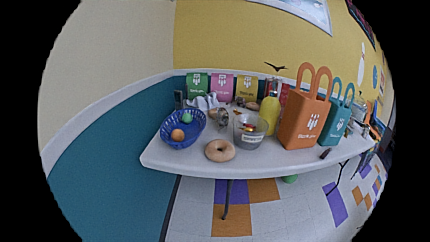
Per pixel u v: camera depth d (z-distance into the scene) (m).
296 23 0.493
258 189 0.921
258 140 0.328
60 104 0.065
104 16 0.103
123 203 0.258
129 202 0.295
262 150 0.354
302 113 0.279
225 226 0.621
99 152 0.207
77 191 0.079
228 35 0.618
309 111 0.277
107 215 0.152
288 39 0.577
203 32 0.613
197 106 0.628
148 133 0.514
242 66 0.717
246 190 0.921
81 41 0.075
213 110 0.545
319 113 0.279
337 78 0.282
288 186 0.900
